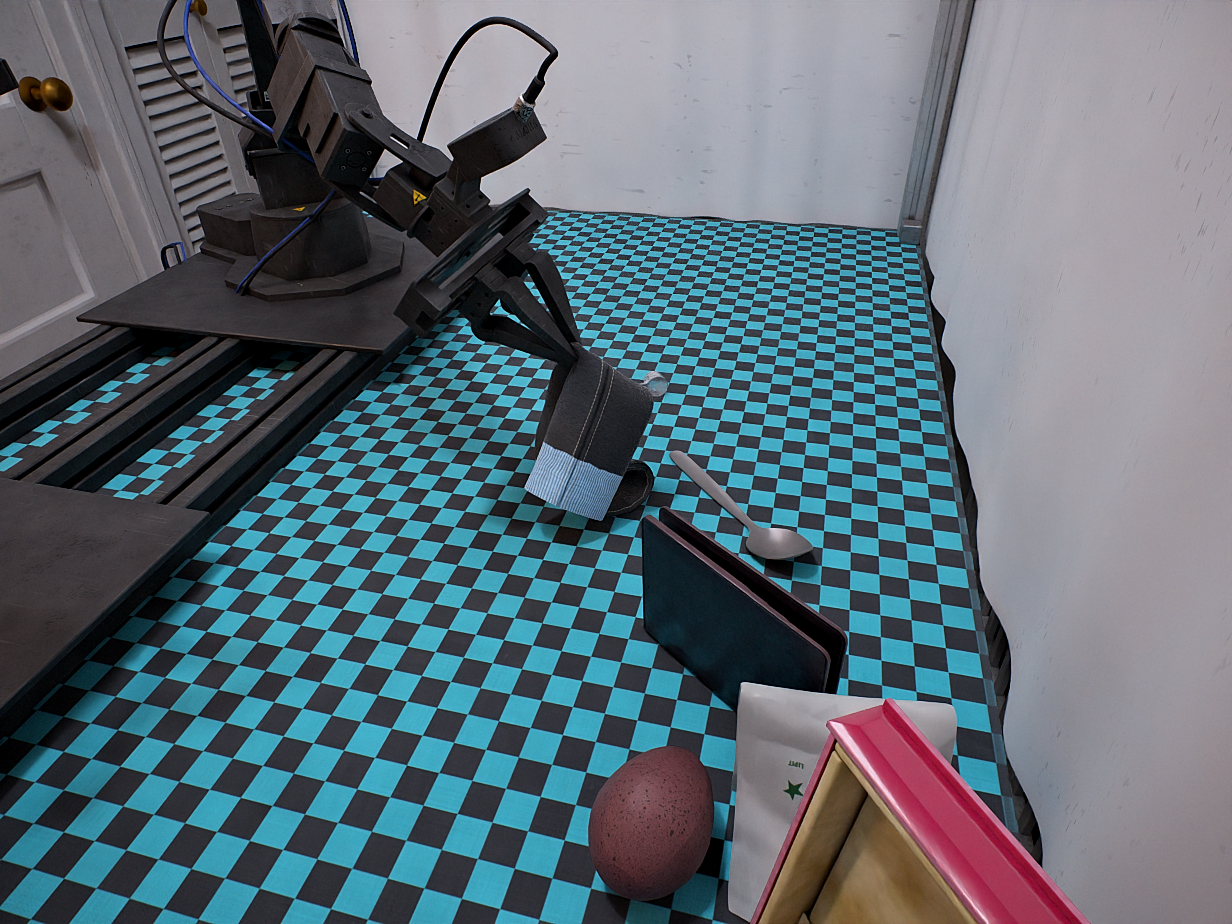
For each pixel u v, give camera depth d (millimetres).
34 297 1433
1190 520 294
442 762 450
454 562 589
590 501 587
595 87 1163
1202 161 326
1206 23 330
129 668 513
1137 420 344
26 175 1382
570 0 1104
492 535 614
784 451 698
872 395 773
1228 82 311
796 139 1128
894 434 715
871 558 581
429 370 839
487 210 531
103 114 1495
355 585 571
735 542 599
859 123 1098
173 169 1714
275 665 512
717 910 380
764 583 420
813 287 995
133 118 1561
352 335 808
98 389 823
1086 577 365
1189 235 330
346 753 457
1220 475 279
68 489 599
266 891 393
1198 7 338
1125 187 392
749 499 642
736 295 980
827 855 220
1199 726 261
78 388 801
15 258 1390
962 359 755
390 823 421
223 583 577
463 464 694
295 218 875
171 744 465
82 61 1440
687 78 1122
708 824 375
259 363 856
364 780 442
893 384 790
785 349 858
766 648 413
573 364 569
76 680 506
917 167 1077
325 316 849
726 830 413
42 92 1338
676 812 363
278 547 608
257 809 429
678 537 446
